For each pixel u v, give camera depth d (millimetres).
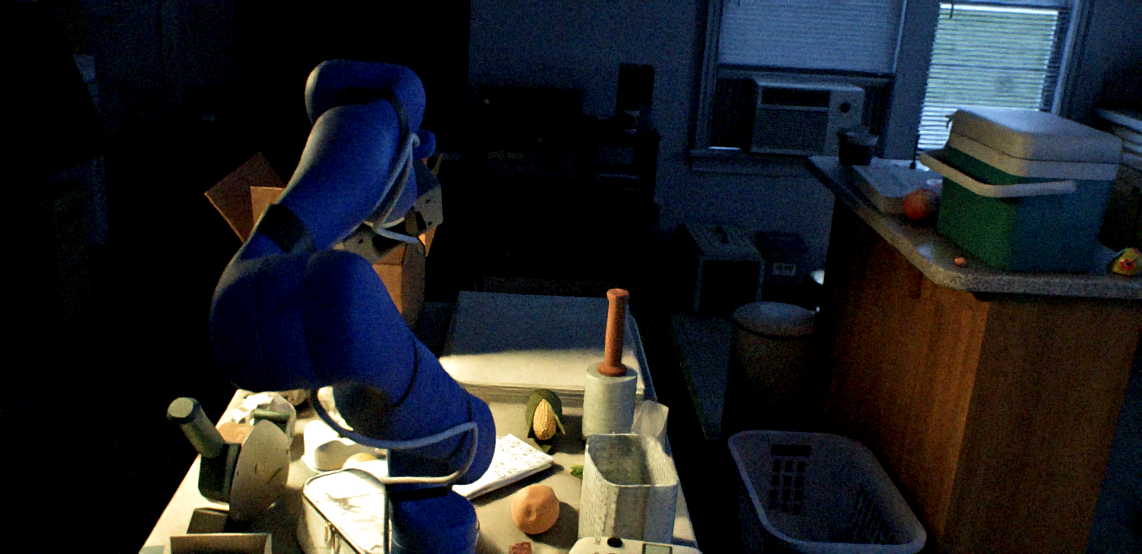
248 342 683
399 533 1123
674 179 4911
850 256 3213
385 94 913
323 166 822
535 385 1907
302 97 4507
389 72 946
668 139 4850
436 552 1116
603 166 4744
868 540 2753
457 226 4423
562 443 1776
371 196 847
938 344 2532
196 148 4357
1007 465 2404
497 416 1858
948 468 2440
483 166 4385
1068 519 2454
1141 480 3392
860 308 3097
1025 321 2290
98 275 4459
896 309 2814
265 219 771
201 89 4304
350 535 1338
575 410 1899
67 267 4106
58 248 4018
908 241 2454
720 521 3010
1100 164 2203
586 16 4662
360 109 892
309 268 692
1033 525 2457
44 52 4116
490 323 2184
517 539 1494
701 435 3518
